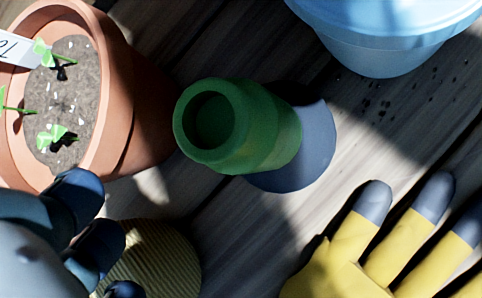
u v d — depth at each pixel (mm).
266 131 113
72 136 161
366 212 172
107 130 133
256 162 116
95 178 83
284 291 182
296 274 182
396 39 83
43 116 169
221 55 220
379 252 169
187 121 110
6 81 174
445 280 157
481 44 166
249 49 213
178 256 180
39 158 170
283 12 207
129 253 160
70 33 168
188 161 223
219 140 112
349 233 171
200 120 115
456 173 167
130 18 249
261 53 210
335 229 179
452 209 167
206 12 226
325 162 174
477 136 164
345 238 171
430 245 169
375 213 171
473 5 74
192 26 229
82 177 80
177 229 226
